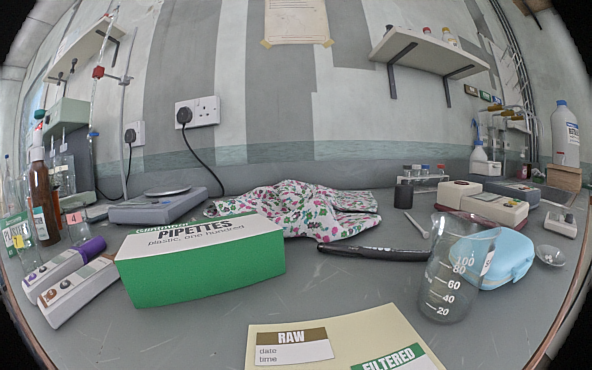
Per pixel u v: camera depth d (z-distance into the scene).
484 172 0.344
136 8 0.447
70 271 0.105
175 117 0.520
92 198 0.454
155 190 0.404
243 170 0.564
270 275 0.174
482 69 0.379
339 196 0.494
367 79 0.550
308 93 0.554
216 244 0.144
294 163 0.566
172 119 0.549
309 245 0.244
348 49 0.533
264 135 0.569
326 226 0.239
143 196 0.394
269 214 0.359
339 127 0.571
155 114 0.543
